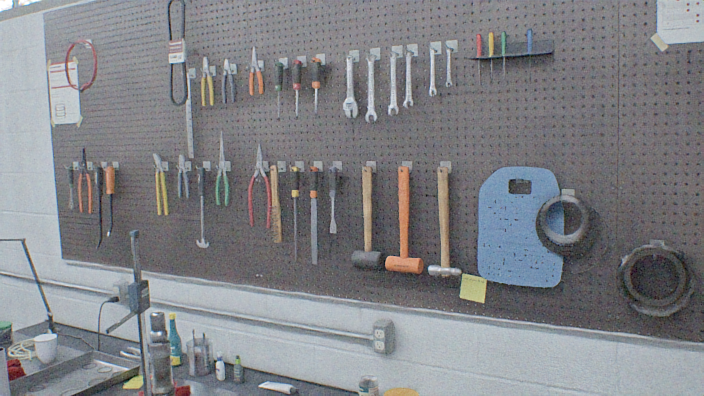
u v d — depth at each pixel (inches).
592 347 64.48
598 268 62.50
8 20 111.47
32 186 113.23
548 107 63.20
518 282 66.18
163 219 94.54
